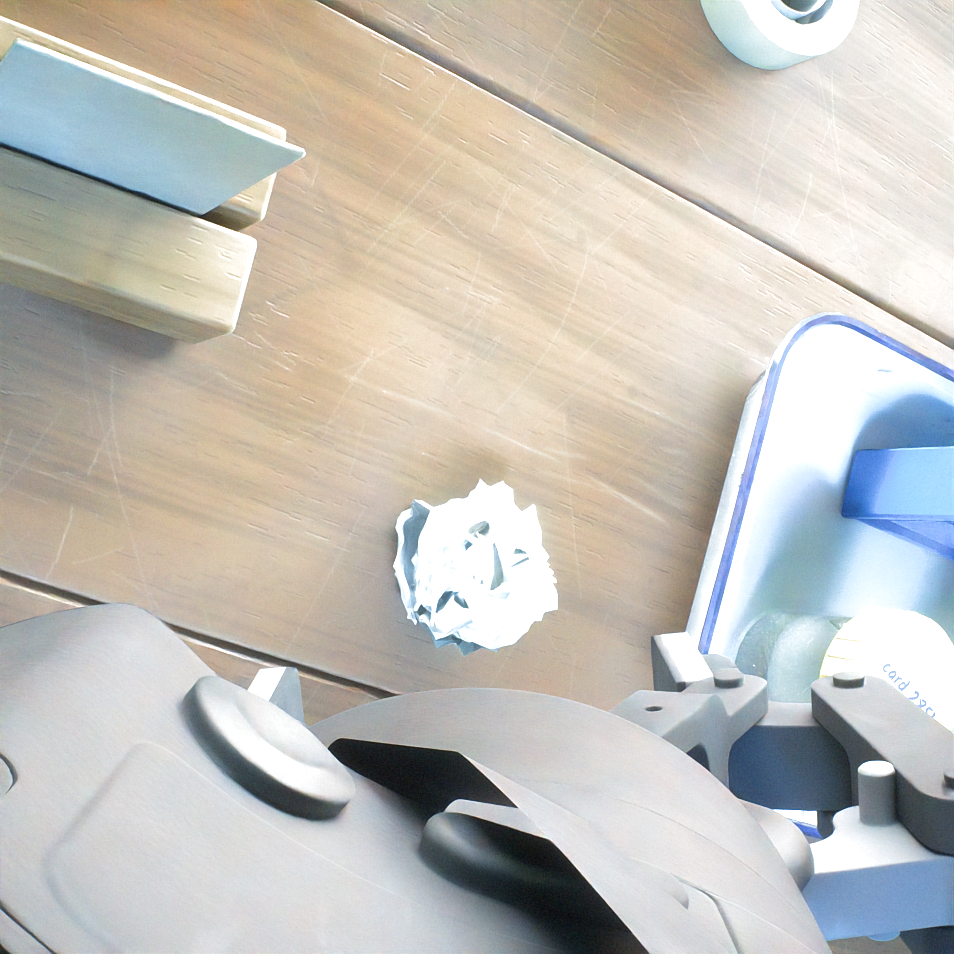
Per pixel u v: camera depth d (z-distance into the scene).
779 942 0.095
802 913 0.123
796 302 0.482
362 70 0.405
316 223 0.399
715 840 0.121
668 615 0.458
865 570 0.496
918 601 0.509
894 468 0.470
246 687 0.391
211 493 0.385
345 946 0.070
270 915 0.068
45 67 0.273
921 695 0.422
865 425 0.495
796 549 0.481
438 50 0.417
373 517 0.408
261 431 0.392
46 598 0.365
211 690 0.086
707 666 0.243
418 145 0.414
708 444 0.465
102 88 0.278
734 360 0.470
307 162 0.397
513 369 0.430
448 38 0.418
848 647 0.416
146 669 0.086
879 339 0.459
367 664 0.408
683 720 0.196
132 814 0.067
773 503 0.476
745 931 0.093
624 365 0.449
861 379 0.478
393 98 0.410
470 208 0.422
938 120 0.515
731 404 0.469
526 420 0.432
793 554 0.480
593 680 0.445
